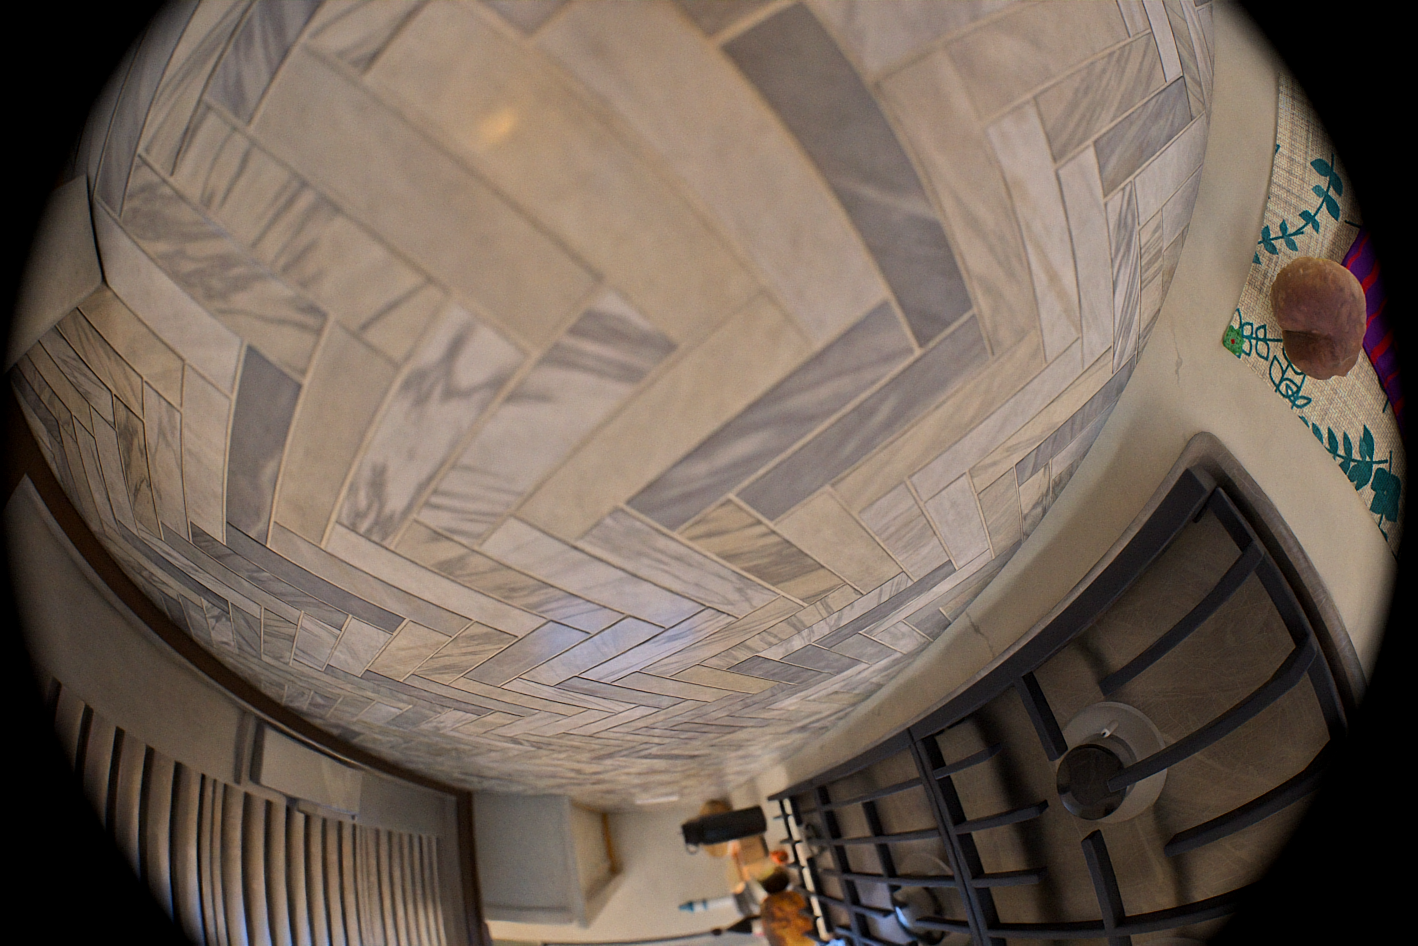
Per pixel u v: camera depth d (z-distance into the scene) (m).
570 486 0.129
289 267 0.064
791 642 0.245
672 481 0.135
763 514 0.155
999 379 0.134
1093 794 0.117
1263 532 0.068
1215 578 0.094
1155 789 0.088
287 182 0.051
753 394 0.119
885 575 0.212
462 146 0.063
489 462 0.116
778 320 0.105
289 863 0.153
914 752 0.276
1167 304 0.121
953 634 0.314
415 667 0.200
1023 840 0.171
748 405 0.123
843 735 0.499
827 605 0.219
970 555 0.226
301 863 0.169
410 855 0.387
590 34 0.053
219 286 0.057
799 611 0.218
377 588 0.146
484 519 0.131
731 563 0.172
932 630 0.310
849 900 0.324
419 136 0.058
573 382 0.106
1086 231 0.095
